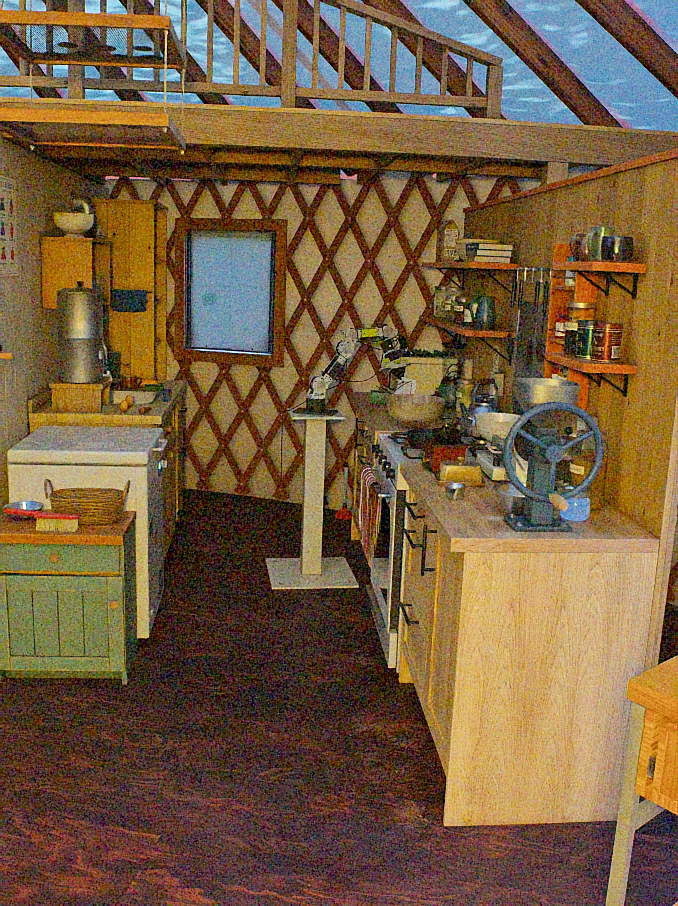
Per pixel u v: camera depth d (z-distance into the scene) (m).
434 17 3.759
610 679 2.498
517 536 2.407
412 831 2.526
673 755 1.325
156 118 2.108
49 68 3.535
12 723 3.026
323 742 2.996
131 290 5.171
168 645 3.715
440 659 2.707
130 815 2.546
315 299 5.728
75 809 2.561
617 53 3.554
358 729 3.091
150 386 4.854
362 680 3.466
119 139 2.523
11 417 3.767
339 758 2.900
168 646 3.705
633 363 2.626
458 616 2.437
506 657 2.457
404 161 4.256
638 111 3.977
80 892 2.214
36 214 4.086
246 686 3.379
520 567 2.404
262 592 4.365
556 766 2.542
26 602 3.239
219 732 3.034
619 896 1.432
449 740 2.513
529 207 3.709
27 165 3.904
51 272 4.207
